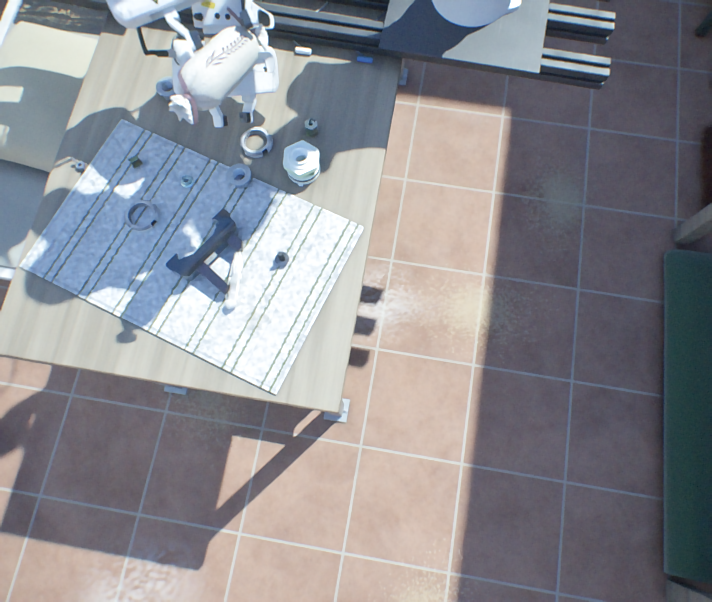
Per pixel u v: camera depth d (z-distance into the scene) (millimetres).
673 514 1416
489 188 1747
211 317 864
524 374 1585
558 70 943
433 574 1446
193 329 859
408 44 948
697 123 1799
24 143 1338
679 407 1489
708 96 1826
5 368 1613
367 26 967
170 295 875
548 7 964
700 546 1364
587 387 1572
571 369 1587
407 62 1881
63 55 1381
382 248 1697
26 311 876
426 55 943
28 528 1492
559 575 1441
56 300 880
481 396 1570
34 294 883
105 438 1554
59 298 881
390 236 1708
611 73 1856
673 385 1517
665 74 1852
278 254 858
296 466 1525
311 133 941
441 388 1578
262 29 637
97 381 1599
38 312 875
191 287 878
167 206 918
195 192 924
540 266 1673
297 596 1437
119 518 1496
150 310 869
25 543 1482
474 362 1597
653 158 1767
